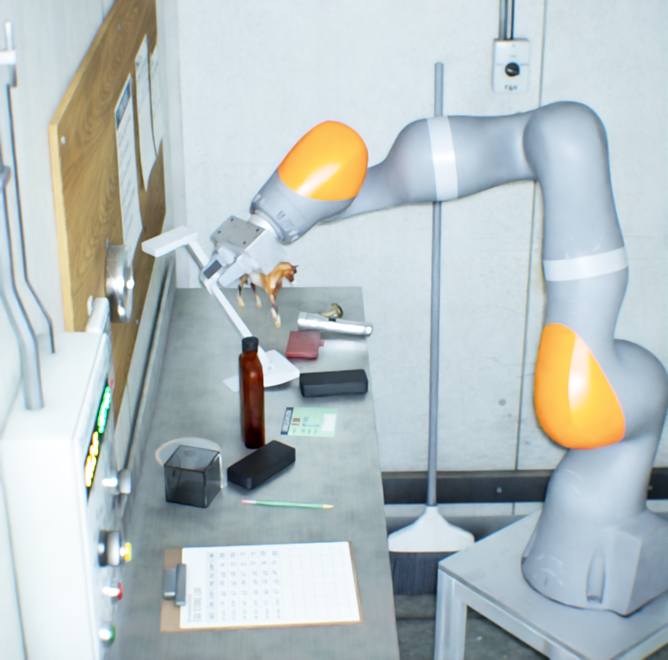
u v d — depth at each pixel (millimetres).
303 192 2234
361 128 3441
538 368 2298
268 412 2808
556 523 2394
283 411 2812
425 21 3330
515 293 3640
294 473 2599
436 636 2583
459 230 3562
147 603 2240
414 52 3362
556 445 3839
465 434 3818
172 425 2761
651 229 3569
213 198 3513
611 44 3360
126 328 2438
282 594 2254
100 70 2140
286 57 3362
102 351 1641
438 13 3322
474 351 3710
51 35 1789
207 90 3393
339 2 3306
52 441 1450
